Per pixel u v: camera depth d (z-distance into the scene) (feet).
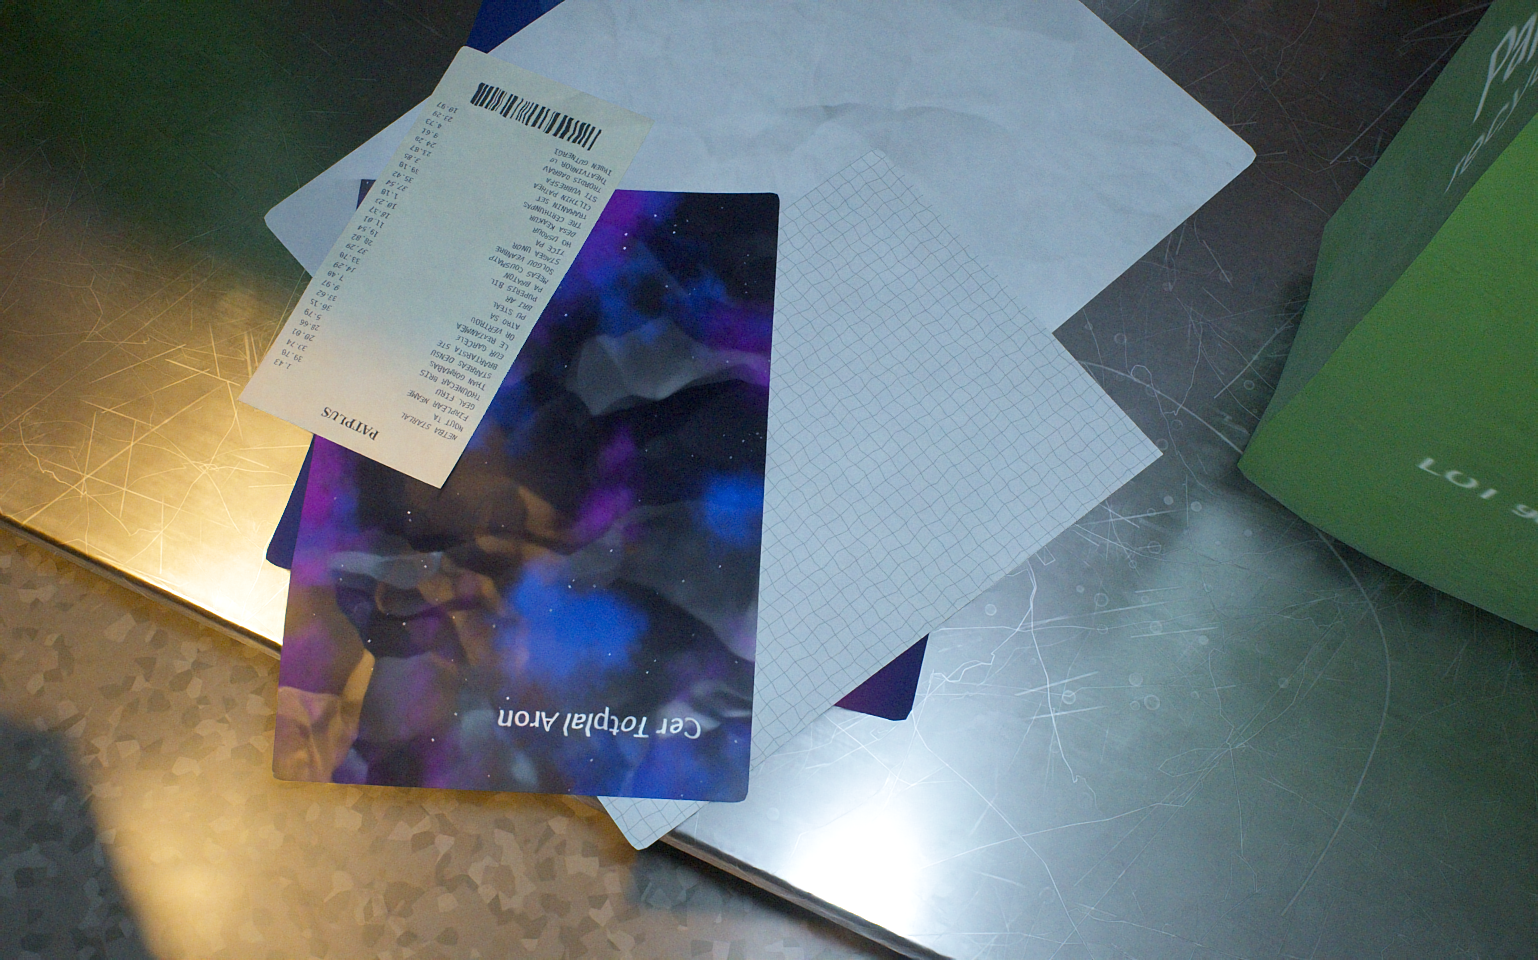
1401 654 1.523
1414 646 1.526
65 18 1.831
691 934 2.058
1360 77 1.780
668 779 1.479
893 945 1.465
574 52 1.797
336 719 1.519
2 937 2.066
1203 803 1.470
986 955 1.420
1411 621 1.535
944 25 1.809
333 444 1.614
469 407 1.623
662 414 1.617
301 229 1.716
